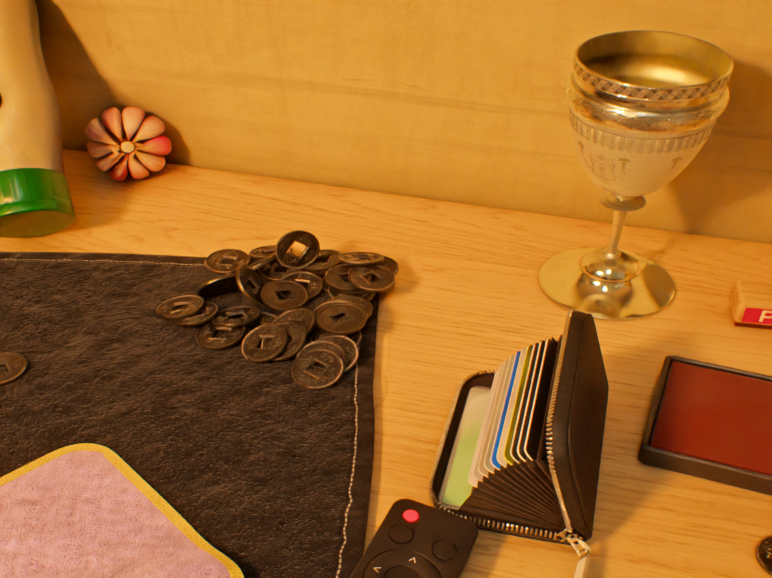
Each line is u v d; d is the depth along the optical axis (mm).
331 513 456
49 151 624
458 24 602
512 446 433
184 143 722
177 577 409
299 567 431
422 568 414
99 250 639
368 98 654
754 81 578
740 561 441
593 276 589
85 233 655
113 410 511
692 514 462
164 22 656
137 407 513
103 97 713
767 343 563
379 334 569
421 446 497
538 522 452
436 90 637
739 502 468
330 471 477
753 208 635
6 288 599
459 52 614
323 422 504
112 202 687
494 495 443
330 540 443
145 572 411
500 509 456
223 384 527
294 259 599
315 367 532
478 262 628
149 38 668
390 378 538
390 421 511
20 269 615
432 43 615
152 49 674
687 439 485
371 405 514
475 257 633
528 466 424
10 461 483
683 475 481
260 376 532
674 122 485
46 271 613
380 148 679
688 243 645
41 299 590
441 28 607
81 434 498
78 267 617
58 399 518
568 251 634
